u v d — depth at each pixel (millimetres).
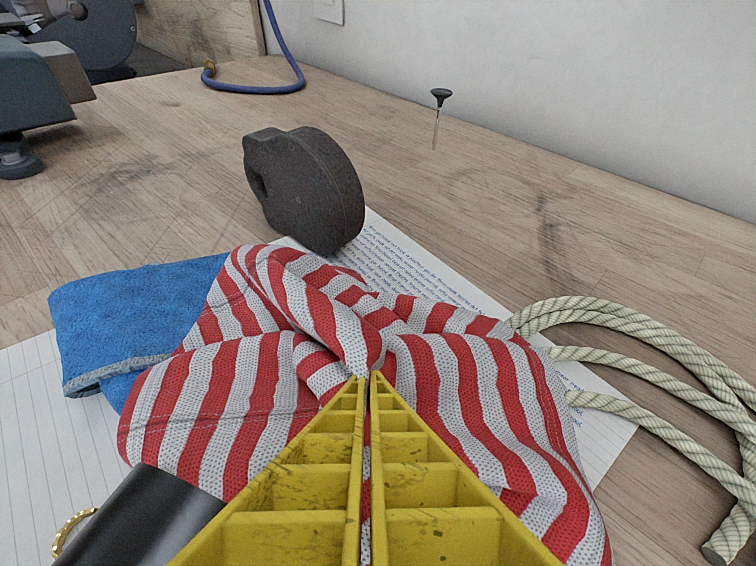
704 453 181
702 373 221
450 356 168
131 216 314
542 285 279
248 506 67
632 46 356
